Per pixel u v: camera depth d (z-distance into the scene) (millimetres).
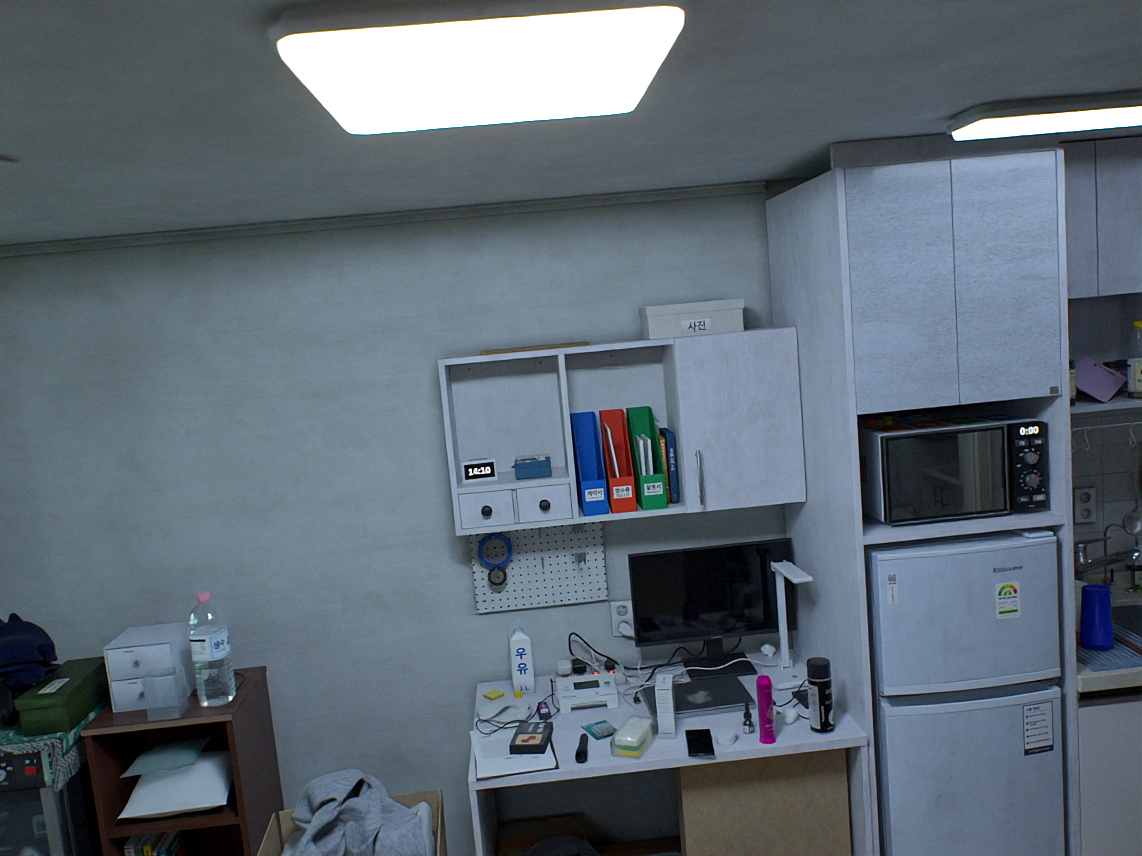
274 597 3139
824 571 2828
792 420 2893
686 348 2848
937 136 2429
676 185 2982
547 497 2898
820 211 2554
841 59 1550
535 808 3281
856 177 2412
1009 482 2607
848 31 1386
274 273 3015
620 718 2832
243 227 2969
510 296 3067
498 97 1373
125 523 3082
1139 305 3086
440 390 3090
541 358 3066
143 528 3087
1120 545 3291
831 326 2555
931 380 2486
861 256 2437
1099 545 3286
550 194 2921
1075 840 2667
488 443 3106
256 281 3015
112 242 2964
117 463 3057
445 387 2840
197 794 2646
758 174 2897
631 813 3303
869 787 2604
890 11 1305
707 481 2900
